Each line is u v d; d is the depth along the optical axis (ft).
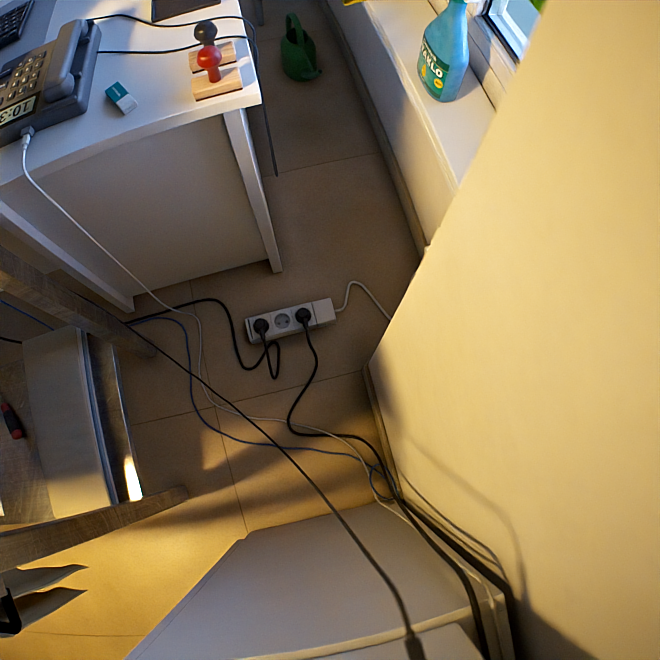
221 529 3.617
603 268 0.578
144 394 3.855
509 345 0.981
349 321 4.016
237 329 3.990
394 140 3.970
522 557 1.117
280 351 3.953
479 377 1.224
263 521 3.642
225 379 3.896
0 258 1.696
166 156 2.201
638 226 0.476
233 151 2.347
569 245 0.652
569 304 0.696
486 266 1.002
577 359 0.706
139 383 3.875
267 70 4.628
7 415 2.986
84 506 2.754
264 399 3.865
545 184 0.668
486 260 0.993
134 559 3.525
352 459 3.767
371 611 1.377
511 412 1.047
